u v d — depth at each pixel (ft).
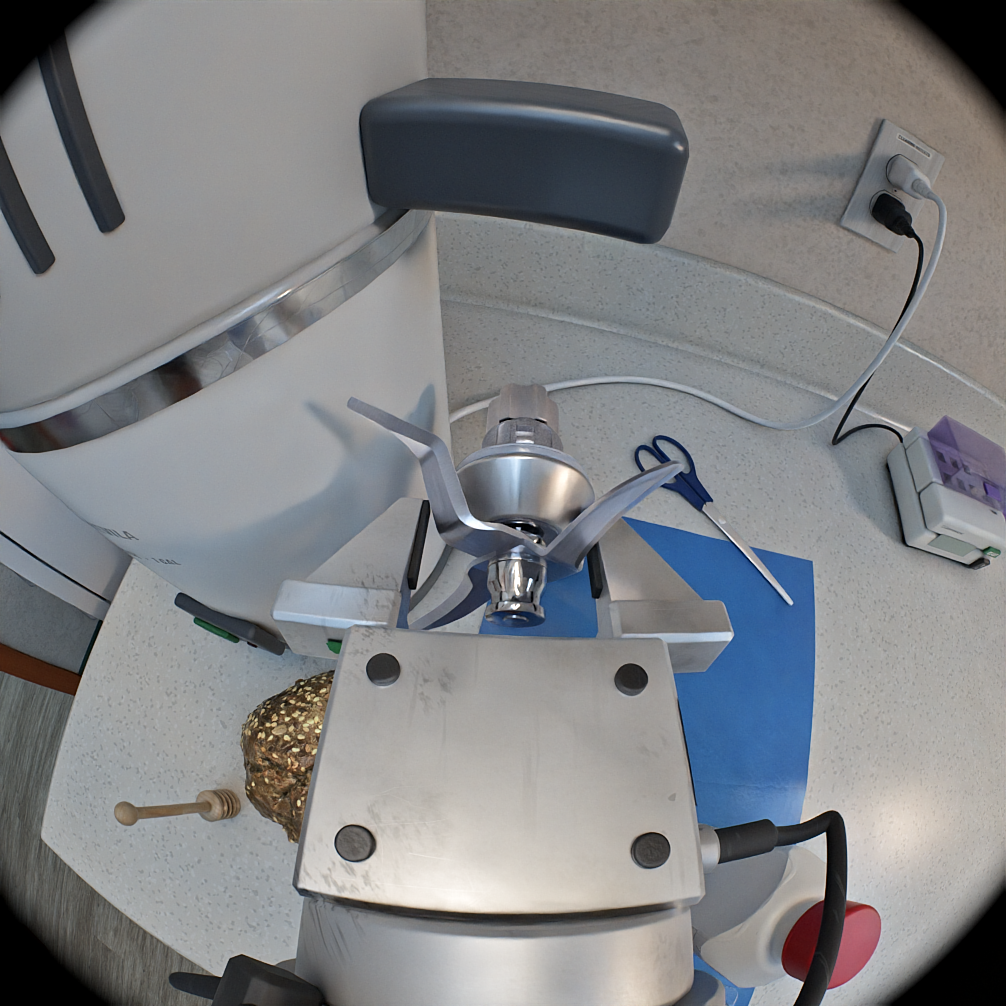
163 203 0.185
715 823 0.730
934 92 0.452
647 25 0.666
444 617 0.514
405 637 0.266
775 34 0.563
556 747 0.220
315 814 0.183
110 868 0.568
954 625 0.931
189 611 0.696
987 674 0.834
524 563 0.408
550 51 0.792
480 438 1.209
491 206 0.295
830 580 1.018
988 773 0.666
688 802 0.194
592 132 0.229
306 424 0.405
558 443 0.483
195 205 0.201
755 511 1.121
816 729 0.823
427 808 0.192
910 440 1.092
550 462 0.412
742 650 0.927
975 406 1.101
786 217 0.990
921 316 1.021
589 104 0.232
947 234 0.759
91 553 0.930
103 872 0.556
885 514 1.131
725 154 0.907
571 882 0.165
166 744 0.762
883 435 1.307
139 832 0.639
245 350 0.301
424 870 0.168
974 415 1.132
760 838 0.212
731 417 1.290
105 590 0.994
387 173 0.283
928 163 0.623
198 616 0.694
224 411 0.329
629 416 1.269
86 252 0.171
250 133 0.192
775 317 1.223
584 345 1.419
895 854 0.617
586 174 0.256
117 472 0.316
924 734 0.776
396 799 0.194
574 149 0.242
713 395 1.334
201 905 0.579
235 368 0.305
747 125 0.812
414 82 0.285
